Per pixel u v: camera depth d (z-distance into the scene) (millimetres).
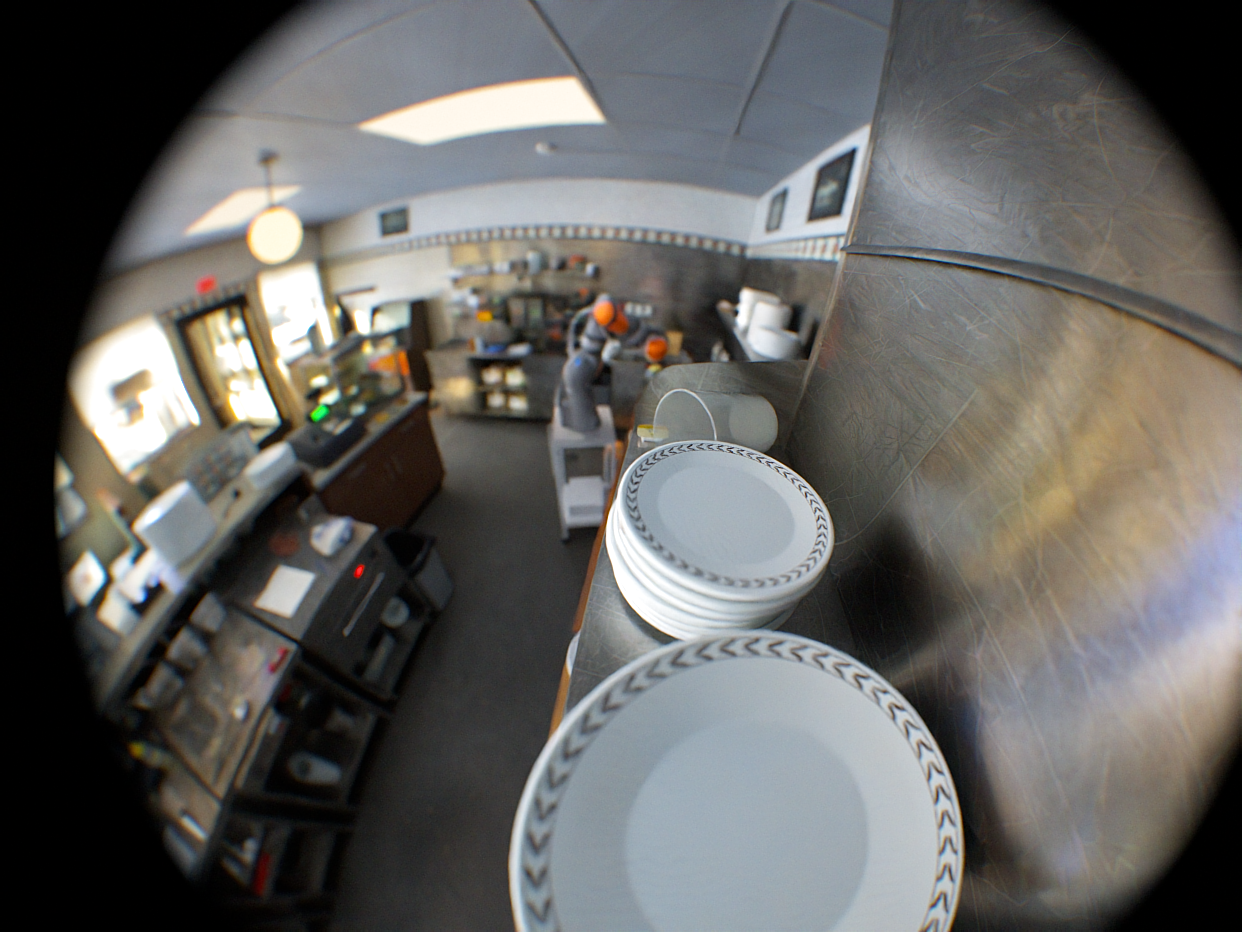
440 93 609
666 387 474
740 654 172
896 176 206
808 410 435
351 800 822
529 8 289
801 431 454
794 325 1615
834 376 364
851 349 326
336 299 2900
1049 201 76
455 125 937
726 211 2641
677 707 153
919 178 177
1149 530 55
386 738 1135
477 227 2653
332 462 1363
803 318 1492
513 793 1140
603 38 464
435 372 3106
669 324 3470
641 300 3296
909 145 175
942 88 110
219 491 770
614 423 3547
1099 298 66
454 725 1315
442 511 2447
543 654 1750
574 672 221
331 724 862
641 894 87
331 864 536
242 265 1400
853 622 274
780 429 512
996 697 115
